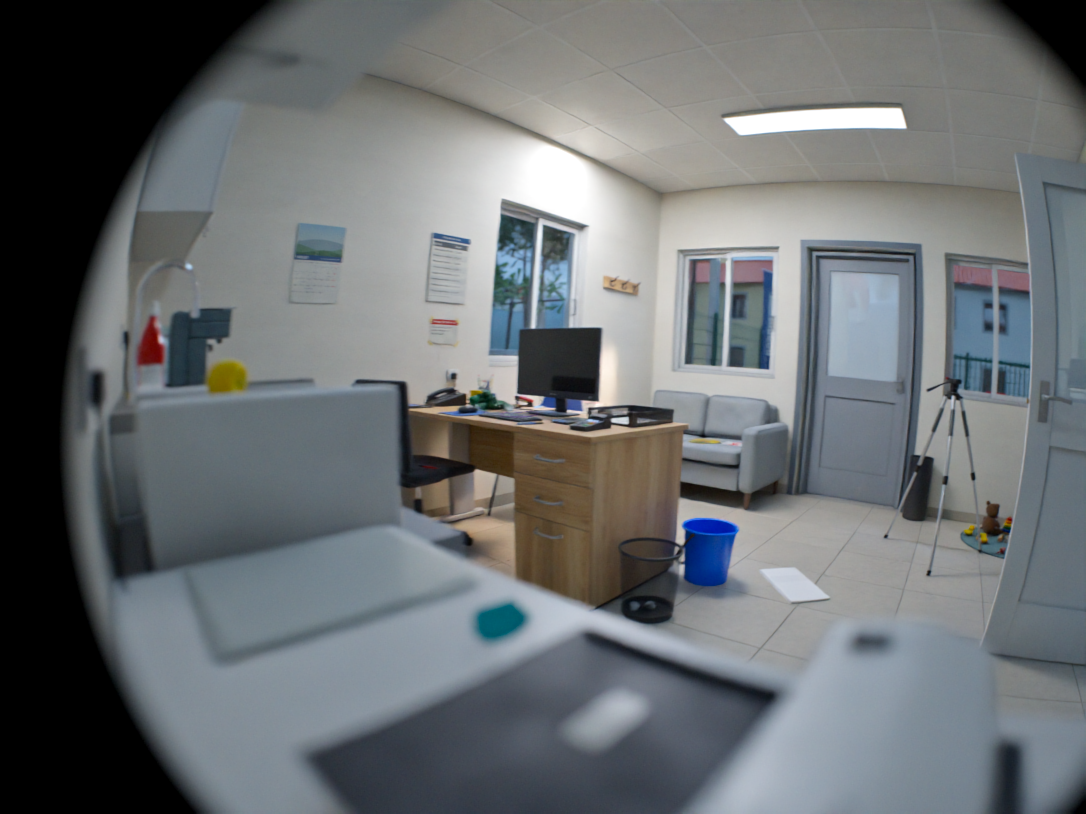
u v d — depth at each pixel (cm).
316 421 64.4
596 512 203.5
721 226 449.2
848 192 380.5
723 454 383.7
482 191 307.7
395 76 223.7
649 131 331.0
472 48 207.4
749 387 451.8
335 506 68.3
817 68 213.6
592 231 404.9
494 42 204.1
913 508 359.6
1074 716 105.2
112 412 63.7
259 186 183.3
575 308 407.8
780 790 17.1
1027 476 152.1
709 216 454.4
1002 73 154.9
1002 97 177.3
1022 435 322.7
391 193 252.8
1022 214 296.8
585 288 408.3
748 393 452.8
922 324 362.1
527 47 212.8
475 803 19.5
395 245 263.7
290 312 217.2
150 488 42.4
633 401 483.6
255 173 178.8
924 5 128.8
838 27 169.0
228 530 53.2
